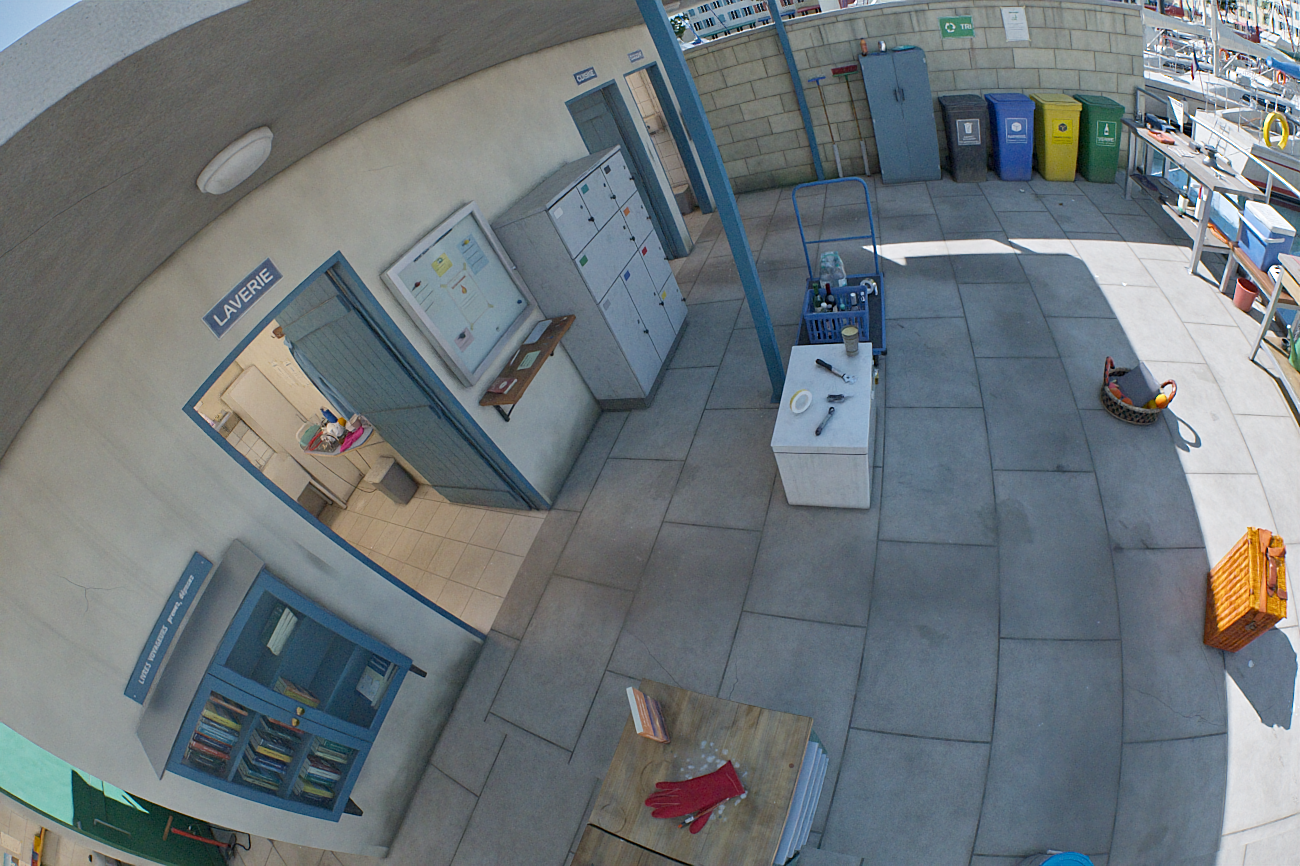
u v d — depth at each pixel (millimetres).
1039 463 1964
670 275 3620
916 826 1246
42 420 698
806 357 2417
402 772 1979
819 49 3950
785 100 4580
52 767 961
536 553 2908
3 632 461
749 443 2849
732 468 2771
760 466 2700
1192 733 852
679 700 1090
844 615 1949
